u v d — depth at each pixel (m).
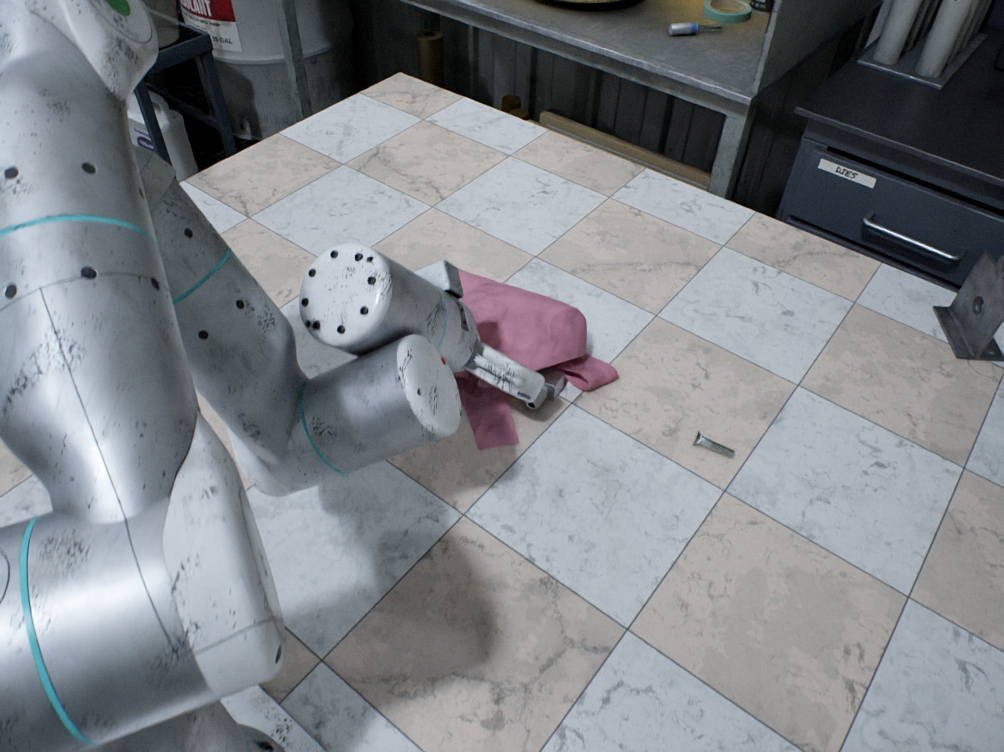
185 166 2.422
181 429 0.389
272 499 0.873
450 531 0.845
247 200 1.298
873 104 1.272
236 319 0.617
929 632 0.764
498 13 1.529
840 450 0.929
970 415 0.971
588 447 0.930
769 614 0.778
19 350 0.371
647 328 1.080
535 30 1.492
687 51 1.409
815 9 1.315
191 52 2.122
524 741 0.690
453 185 1.335
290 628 0.764
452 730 0.696
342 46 2.561
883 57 1.362
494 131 1.470
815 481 0.896
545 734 0.695
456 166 1.379
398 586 0.798
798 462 0.916
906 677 0.732
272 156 1.400
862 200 1.287
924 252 1.266
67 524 0.352
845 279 1.163
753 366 1.029
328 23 2.451
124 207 0.425
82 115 0.429
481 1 1.574
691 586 0.800
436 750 0.684
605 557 0.824
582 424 0.955
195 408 0.413
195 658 0.340
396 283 0.663
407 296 0.678
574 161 1.395
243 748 0.549
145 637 0.330
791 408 0.977
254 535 0.402
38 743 0.328
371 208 1.283
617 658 0.746
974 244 1.203
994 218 1.161
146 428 0.373
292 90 2.222
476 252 1.200
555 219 1.265
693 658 0.746
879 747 0.686
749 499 0.878
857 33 1.661
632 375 1.016
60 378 0.365
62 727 0.328
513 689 0.724
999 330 1.086
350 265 0.661
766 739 0.692
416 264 1.178
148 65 0.508
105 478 0.356
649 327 1.082
